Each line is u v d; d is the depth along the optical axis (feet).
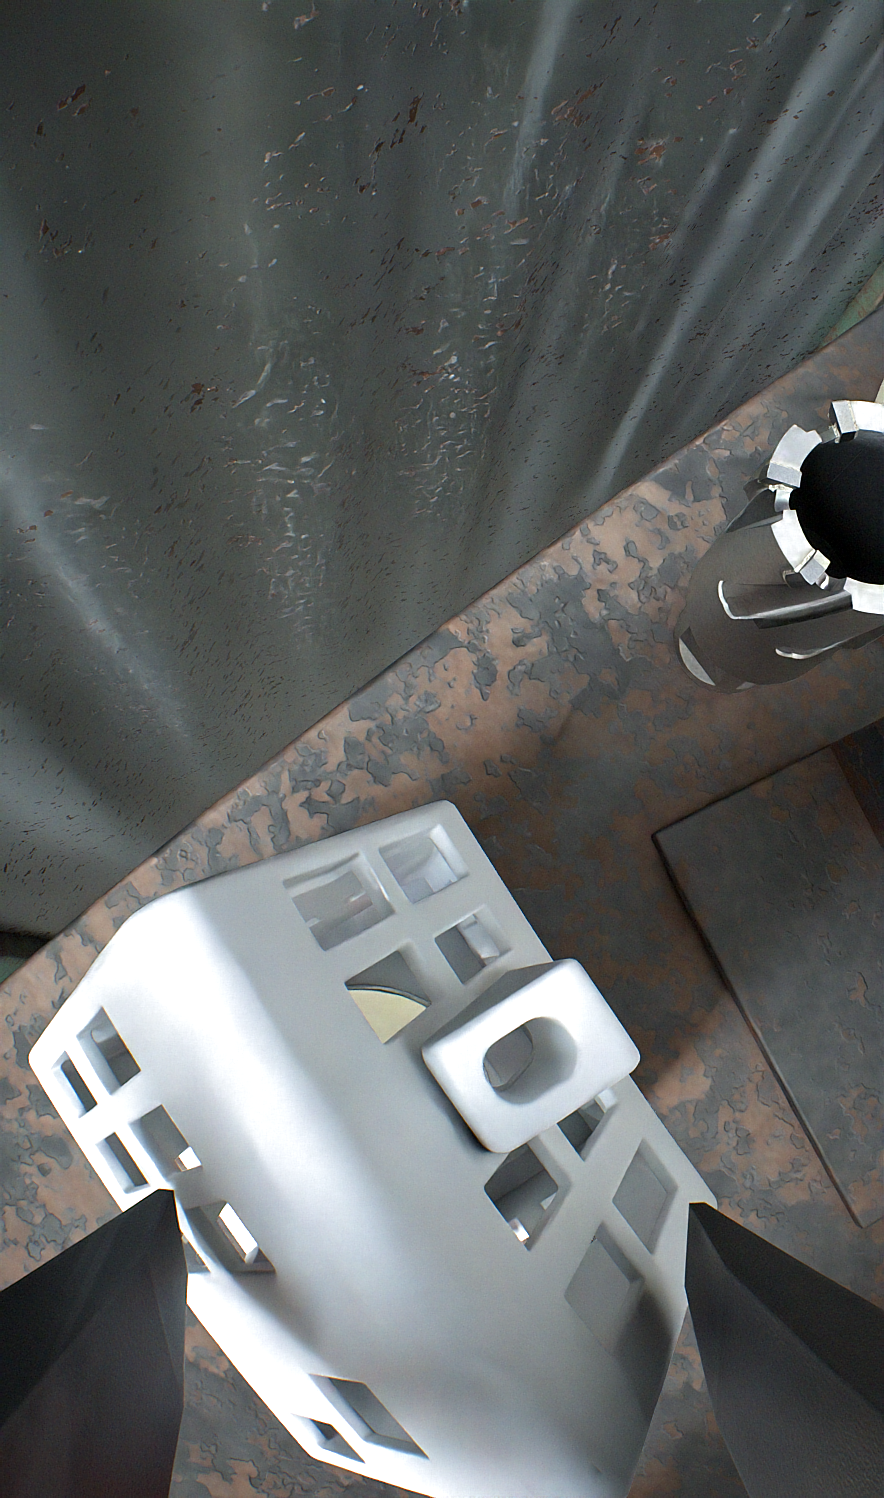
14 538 0.866
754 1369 0.307
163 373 0.867
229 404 0.997
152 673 1.354
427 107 0.842
